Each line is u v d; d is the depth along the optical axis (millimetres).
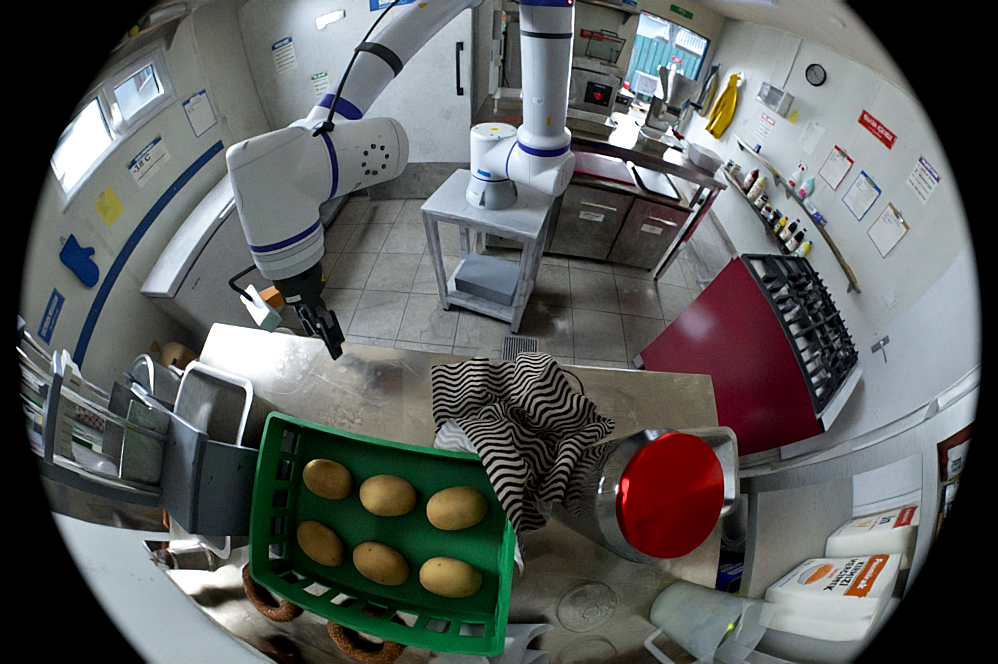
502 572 274
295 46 795
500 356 1470
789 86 716
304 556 288
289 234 232
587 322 1596
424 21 249
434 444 384
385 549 294
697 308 942
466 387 449
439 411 430
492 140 722
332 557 268
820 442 847
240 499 238
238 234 1006
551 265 1792
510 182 897
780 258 722
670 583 293
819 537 226
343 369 460
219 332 475
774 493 312
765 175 1435
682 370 1080
